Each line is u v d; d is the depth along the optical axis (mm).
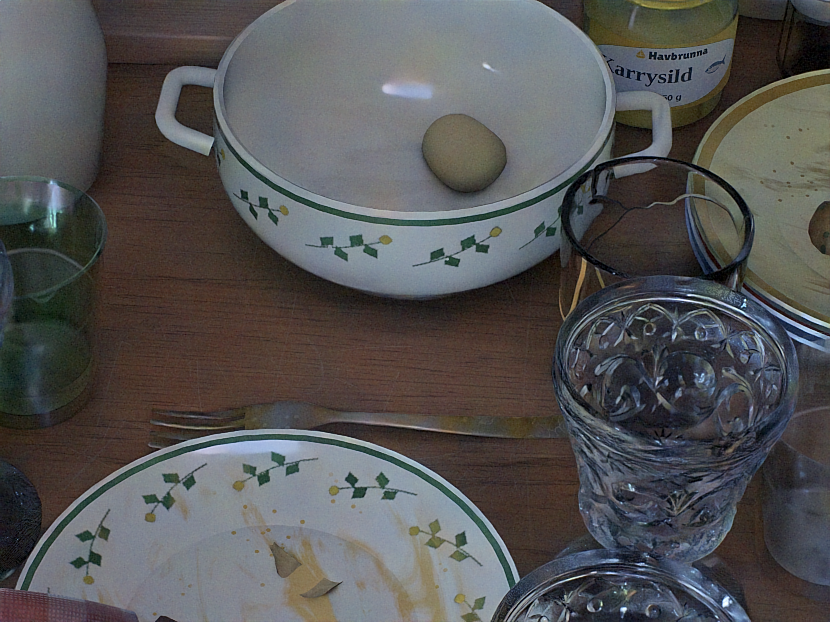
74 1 1013
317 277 1043
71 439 962
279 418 960
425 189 1083
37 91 1009
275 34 1068
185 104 1141
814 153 1088
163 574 898
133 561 899
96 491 914
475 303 1032
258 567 902
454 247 959
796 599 902
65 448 958
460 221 950
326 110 1100
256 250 1057
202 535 914
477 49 1104
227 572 900
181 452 932
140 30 1155
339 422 972
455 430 964
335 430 969
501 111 1101
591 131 1058
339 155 1101
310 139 1093
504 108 1100
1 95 1003
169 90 1028
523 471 952
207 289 1036
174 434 960
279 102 1086
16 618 809
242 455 934
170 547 908
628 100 1039
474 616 875
